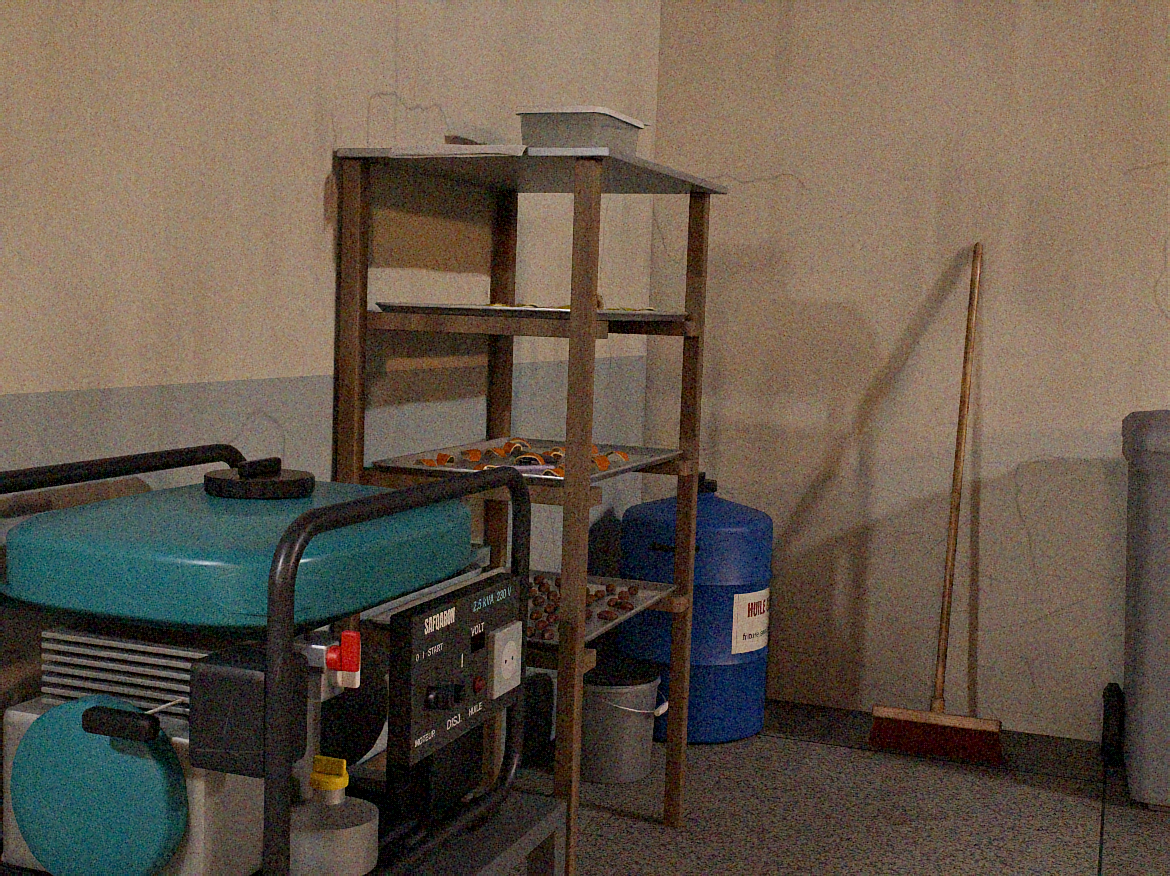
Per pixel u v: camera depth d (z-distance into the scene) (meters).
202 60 2.115
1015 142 3.754
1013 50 3.740
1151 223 3.654
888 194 3.877
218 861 1.483
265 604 1.434
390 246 2.683
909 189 3.857
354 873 1.562
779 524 4.047
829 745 3.673
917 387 3.887
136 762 1.435
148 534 1.479
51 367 1.861
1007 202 3.772
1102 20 3.660
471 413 3.062
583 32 3.520
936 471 3.886
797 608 4.047
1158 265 3.656
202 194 2.136
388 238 2.674
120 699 1.519
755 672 3.677
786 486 4.033
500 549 3.144
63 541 1.481
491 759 3.188
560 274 3.483
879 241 3.894
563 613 2.401
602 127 3.001
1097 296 3.712
